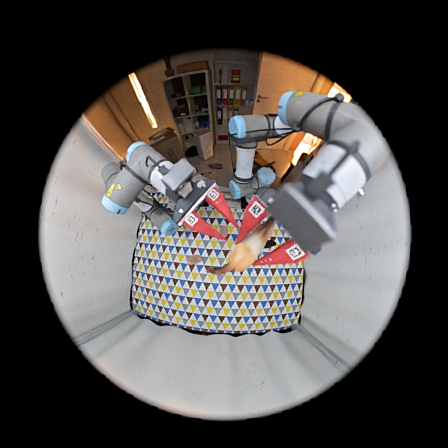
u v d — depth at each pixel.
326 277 0.385
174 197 0.168
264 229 0.190
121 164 0.123
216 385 0.159
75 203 0.184
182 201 0.174
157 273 0.541
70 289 0.136
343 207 0.307
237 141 0.225
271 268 0.550
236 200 0.626
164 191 0.164
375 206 0.157
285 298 0.509
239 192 0.407
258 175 0.399
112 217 0.398
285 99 0.068
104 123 0.690
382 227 0.135
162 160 0.150
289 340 0.382
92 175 0.240
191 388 0.138
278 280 0.534
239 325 0.478
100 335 0.181
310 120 0.064
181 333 0.430
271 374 0.188
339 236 0.339
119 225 0.454
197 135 1.247
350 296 0.224
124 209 0.162
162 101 0.945
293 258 0.124
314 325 0.352
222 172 1.662
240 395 0.117
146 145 0.141
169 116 1.295
